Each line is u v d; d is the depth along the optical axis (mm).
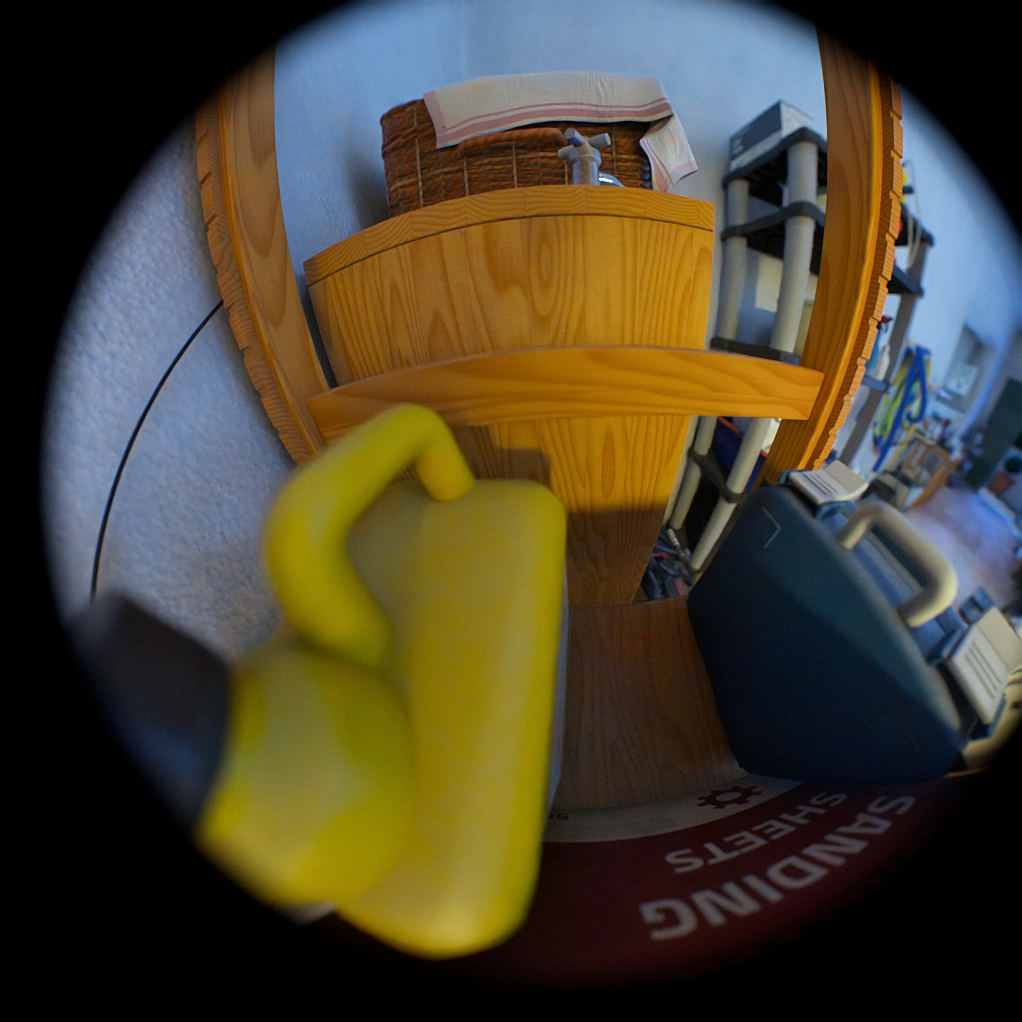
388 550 90
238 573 88
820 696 65
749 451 717
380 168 155
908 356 633
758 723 101
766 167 285
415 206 162
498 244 134
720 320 738
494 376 133
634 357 128
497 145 130
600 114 101
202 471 70
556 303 165
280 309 90
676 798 97
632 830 65
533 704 53
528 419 151
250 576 98
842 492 99
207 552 68
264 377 95
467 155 134
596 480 272
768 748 82
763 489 138
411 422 79
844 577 71
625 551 357
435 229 121
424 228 119
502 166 147
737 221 473
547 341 183
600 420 228
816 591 87
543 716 53
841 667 60
